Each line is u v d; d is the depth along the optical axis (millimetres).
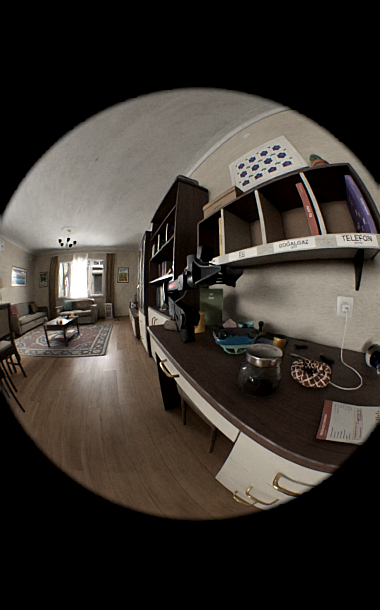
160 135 515
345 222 218
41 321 2107
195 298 992
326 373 166
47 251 2312
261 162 451
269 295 631
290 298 530
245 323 573
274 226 439
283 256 458
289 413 137
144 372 1358
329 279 355
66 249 2888
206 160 925
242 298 793
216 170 832
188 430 639
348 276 272
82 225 2002
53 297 2744
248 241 678
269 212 418
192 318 493
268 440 98
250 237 689
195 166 1097
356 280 227
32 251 1637
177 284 552
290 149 235
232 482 138
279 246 351
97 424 481
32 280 1994
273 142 284
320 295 399
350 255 226
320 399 134
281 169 371
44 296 2520
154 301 1675
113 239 3358
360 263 170
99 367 1257
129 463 269
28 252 1423
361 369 128
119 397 866
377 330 140
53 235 1718
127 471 201
